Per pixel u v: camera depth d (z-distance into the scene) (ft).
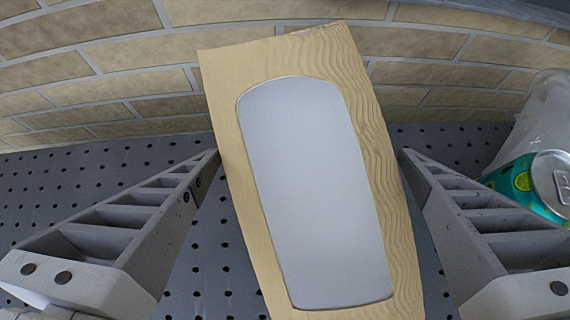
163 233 0.241
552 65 1.065
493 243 0.187
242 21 0.883
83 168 0.872
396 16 0.867
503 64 1.101
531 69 1.117
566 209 0.411
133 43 0.927
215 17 0.853
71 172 0.848
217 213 0.783
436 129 0.919
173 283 0.686
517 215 0.217
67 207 0.787
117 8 0.749
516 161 0.496
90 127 1.517
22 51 0.839
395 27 0.923
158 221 0.235
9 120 1.308
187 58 1.052
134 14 0.789
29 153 0.889
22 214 0.771
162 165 0.857
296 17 0.878
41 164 0.864
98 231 0.219
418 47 1.030
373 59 1.115
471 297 0.178
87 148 0.893
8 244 0.717
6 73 0.937
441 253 0.242
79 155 0.880
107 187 0.821
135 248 0.198
